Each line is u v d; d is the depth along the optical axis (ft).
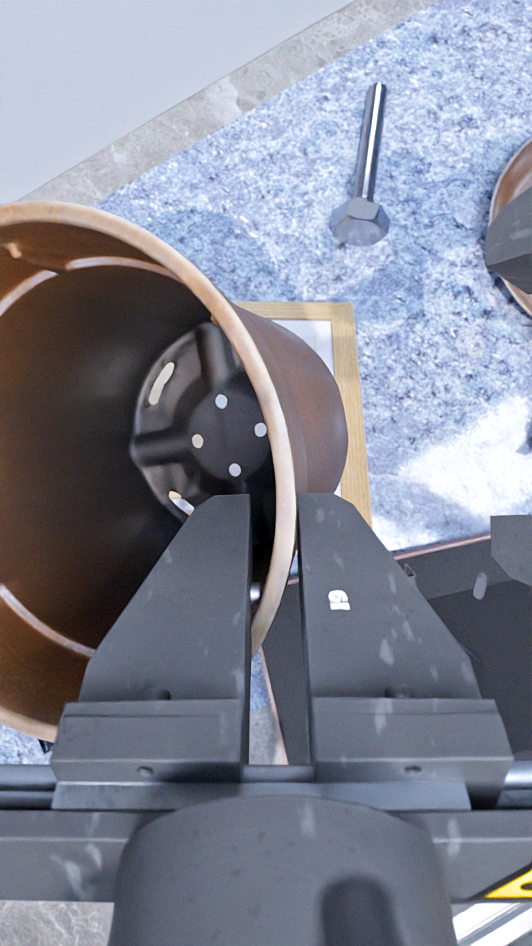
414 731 0.385
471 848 0.357
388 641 0.466
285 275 1.900
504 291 1.869
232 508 0.595
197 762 0.377
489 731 0.382
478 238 1.884
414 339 1.869
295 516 0.543
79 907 1.785
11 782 0.412
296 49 1.958
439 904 0.321
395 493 1.836
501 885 0.382
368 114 1.867
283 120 1.938
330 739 0.383
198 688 0.442
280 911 0.284
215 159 1.937
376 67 1.939
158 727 0.395
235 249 1.912
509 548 0.518
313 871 0.298
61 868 0.383
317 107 1.937
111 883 0.394
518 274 0.573
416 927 0.296
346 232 1.827
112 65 1.675
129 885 0.332
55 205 0.577
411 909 0.302
